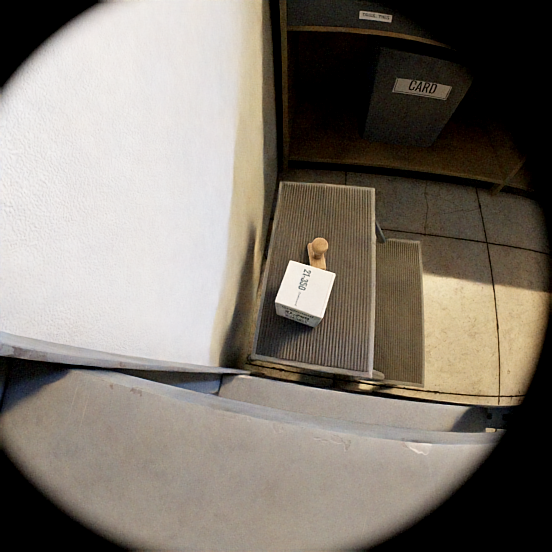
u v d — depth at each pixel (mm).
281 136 1205
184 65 254
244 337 851
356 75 1206
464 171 1001
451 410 370
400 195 1104
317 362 491
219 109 374
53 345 95
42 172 127
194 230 343
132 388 80
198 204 345
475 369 820
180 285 321
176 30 226
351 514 60
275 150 1051
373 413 387
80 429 76
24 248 124
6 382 87
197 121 307
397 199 1099
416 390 831
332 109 1210
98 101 156
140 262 232
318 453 67
